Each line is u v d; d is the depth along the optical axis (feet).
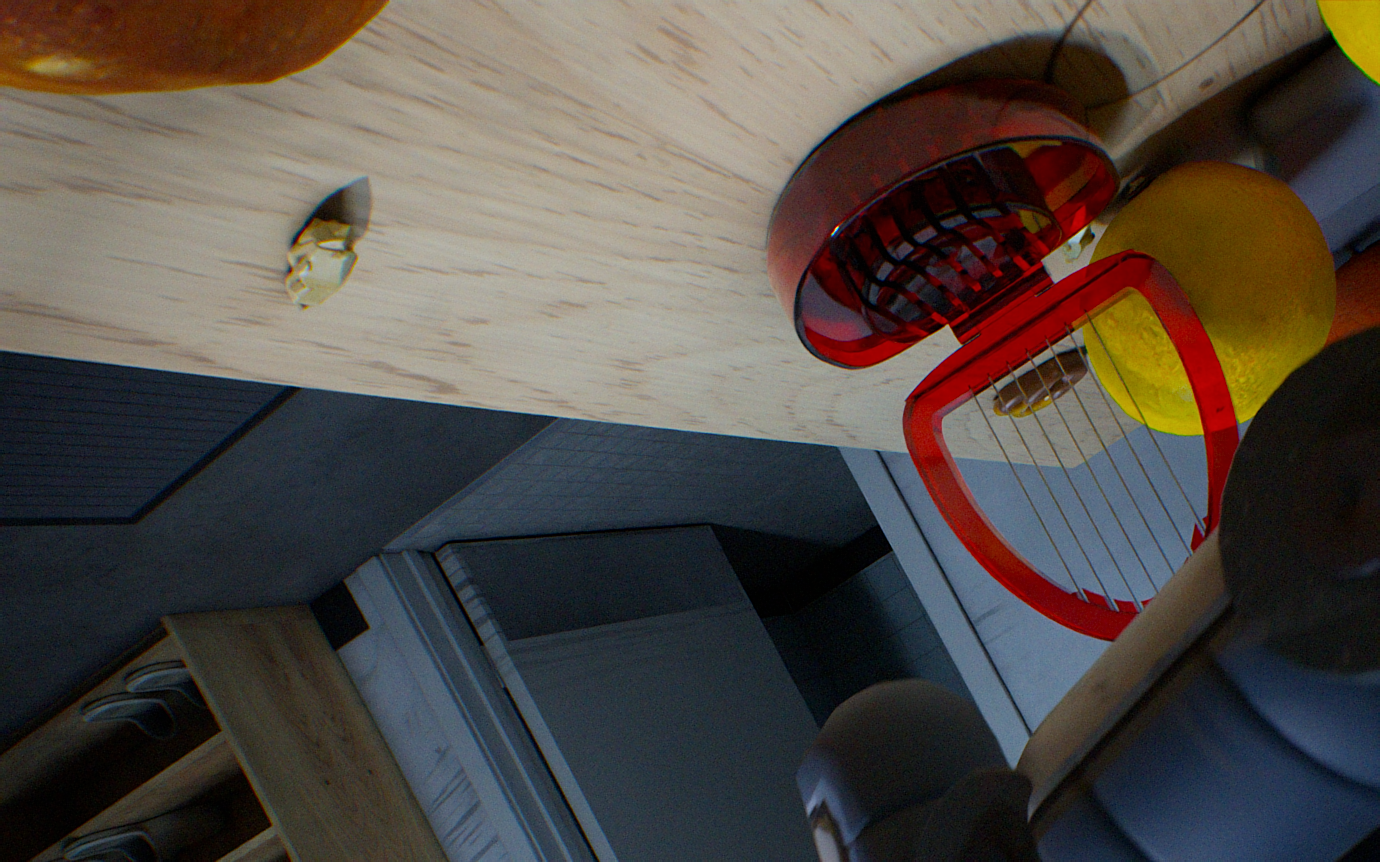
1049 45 1.003
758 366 1.287
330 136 0.713
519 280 0.929
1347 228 1.735
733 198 0.969
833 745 0.336
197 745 9.084
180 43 0.393
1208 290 1.249
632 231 0.941
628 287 1.013
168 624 7.825
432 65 0.701
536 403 1.121
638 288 1.022
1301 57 1.283
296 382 0.916
